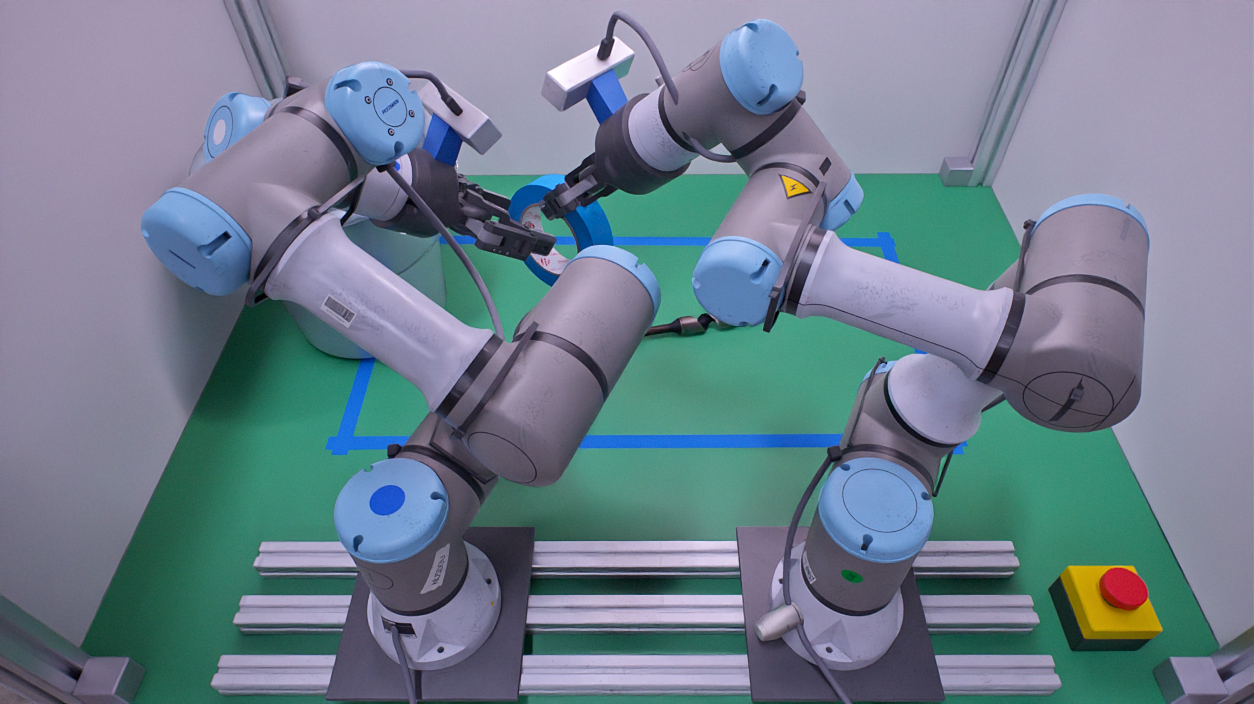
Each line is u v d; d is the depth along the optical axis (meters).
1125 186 0.941
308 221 0.447
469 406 0.463
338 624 0.781
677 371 1.036
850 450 0.689
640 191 0.671
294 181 0.460
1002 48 1.160
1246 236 0.752
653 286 0.555
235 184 0.437
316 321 0.983
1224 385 0.781
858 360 1.047
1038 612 0.813
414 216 0.643
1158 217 0.881
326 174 0.478
